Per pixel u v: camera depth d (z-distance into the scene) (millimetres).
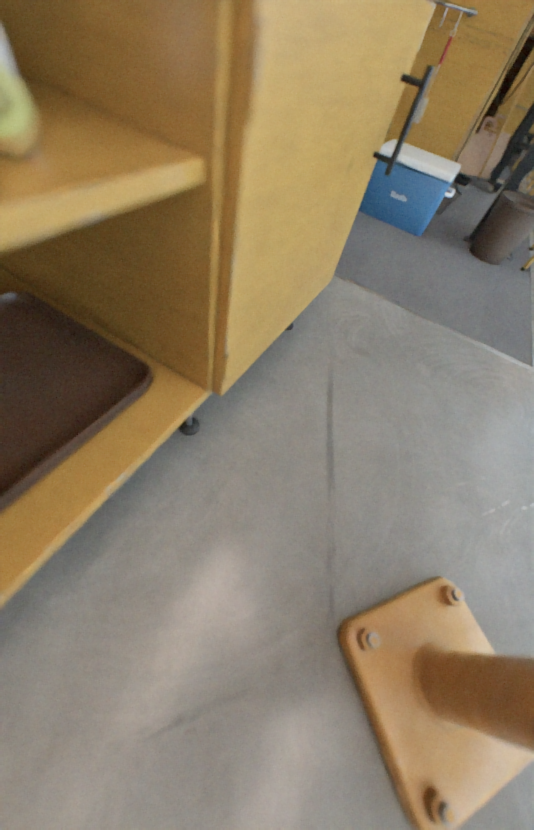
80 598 445
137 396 441
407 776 378
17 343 460
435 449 734
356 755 403
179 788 359
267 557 524
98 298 480
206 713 400
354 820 370
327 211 497
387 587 532
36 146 208
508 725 310
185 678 416
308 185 385
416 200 1411
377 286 1143
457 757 397
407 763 385
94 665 406
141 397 465
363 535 578
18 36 269
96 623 432
